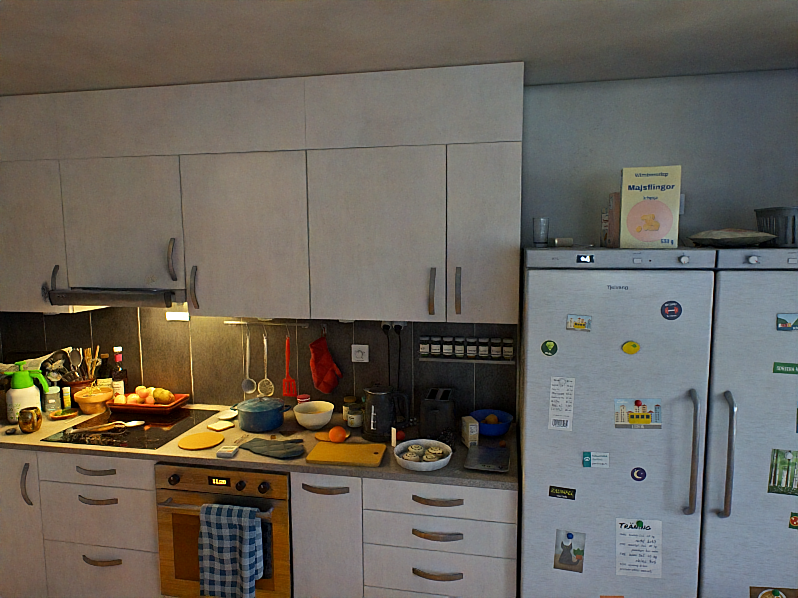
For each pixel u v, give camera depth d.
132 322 2.859
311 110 2.204
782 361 1.678
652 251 1.723
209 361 2.794
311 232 2.258
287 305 2.315
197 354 2.804
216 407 2.791
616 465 1.811
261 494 2.118
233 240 2.332
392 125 2.146
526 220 2.415
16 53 1.918
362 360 2.614
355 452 2.152
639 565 1.831
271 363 2.727
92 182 2.437
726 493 1.699
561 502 1.861
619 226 1.954
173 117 2.327
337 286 2.261
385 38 1.785
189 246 2.376
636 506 1.813
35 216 2.515
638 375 1.766
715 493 1.759
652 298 1.732
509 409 2.512
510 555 1.968
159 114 2.339
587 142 2.330
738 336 1.694
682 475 1.773
